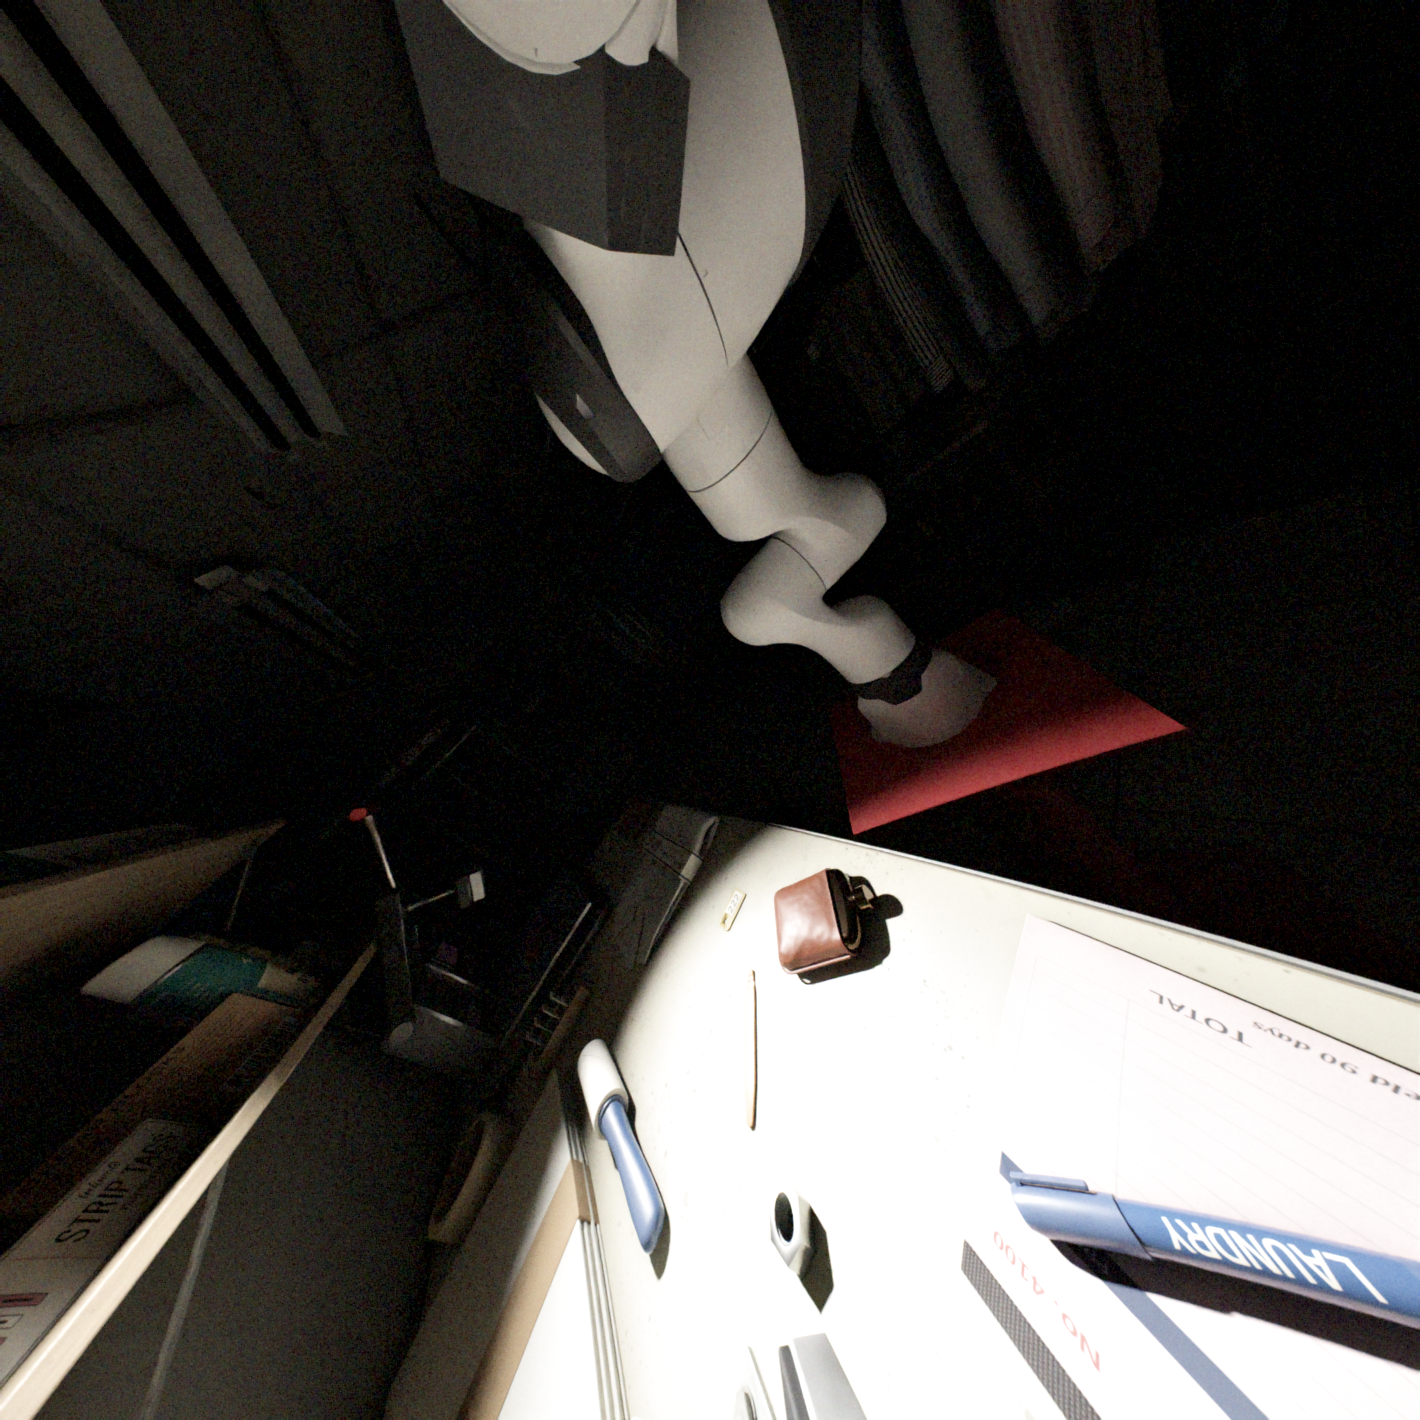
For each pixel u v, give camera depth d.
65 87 0.828
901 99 0.726
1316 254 2.008
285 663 2.627
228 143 1.171
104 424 1.328
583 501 5.049
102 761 2.224
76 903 0.569
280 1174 0.625
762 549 0.501
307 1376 0.517
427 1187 0.705
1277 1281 0.206
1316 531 1.222
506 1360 0.425
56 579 1.497
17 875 0.580
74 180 0.861
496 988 0.946
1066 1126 0.259
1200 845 0.936
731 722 3.361
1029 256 0.750
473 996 0.906
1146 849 0.981
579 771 4.579
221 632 2.098
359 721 3.664
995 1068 0.288
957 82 0.677
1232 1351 0.211
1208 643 1.183
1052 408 2.774
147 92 0.871
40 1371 0.301
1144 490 1.719
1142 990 0.267
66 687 1.803
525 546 4.609
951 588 2.217
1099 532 1.729
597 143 0.143
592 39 0.130
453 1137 0.795
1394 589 1.049
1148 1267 0.227
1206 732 1.054
